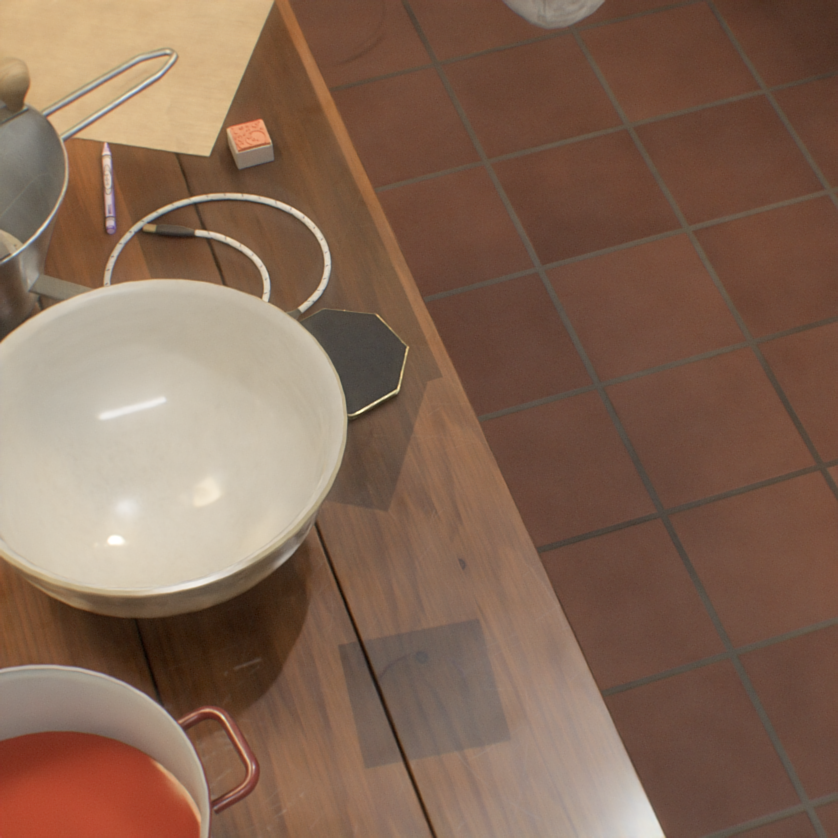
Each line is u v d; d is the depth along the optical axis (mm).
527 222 2768
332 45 2983
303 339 1474
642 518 2479
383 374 1601
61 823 1318
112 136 1773
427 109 2900
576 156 2839
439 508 1537
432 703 1438
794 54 2952
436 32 2994
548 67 2945
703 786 2265
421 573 1503
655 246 2738
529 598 1488
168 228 1699
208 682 1452
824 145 2842
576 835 1376
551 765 1408
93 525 1523
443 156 2844
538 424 2567
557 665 1454
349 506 1540
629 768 1405
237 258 1689
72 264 1689
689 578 2427
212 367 1534
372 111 2900
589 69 2941
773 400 2581
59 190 1593
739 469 2519
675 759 2286
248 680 1452
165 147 1764
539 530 2472
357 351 1616
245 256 1690
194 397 1541
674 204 2782
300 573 1505
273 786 1402
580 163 2831
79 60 1831
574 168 2826
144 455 1548
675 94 2907
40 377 1506
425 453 1567
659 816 2245
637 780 1399
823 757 2282
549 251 2736
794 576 2425
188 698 1445
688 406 2578
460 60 2958
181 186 1738
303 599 1491
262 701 1442
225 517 1524
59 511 1503
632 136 2860
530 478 2518
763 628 2384
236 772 1409
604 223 2764
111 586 1357
